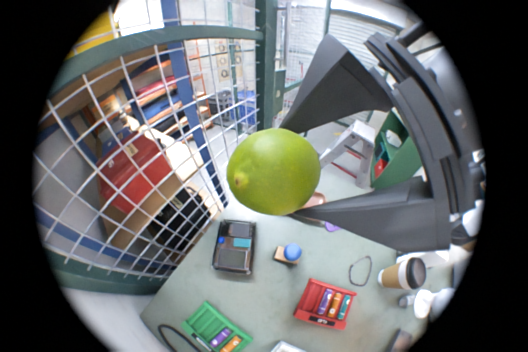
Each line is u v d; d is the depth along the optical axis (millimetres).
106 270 127
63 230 73
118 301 115
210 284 204
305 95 66
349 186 353
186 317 152
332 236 264
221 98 1994
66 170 183
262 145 61
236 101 1675
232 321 158
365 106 75
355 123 1047
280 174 59
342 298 167
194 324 143
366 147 795
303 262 233
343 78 51
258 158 60
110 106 778
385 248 224
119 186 233
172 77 1244
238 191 70
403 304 109
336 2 731
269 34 231
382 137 1439
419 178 54
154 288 235
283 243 261
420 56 595
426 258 116
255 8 172
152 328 116
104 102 694
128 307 125
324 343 116
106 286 103
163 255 582
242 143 70
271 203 64
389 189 57
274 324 155
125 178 245
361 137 784
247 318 164
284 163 58
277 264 233
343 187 351
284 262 235
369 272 197
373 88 57
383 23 642
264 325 155
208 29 129
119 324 71
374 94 63
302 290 196
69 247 84
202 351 107
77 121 425
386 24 622
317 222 288
